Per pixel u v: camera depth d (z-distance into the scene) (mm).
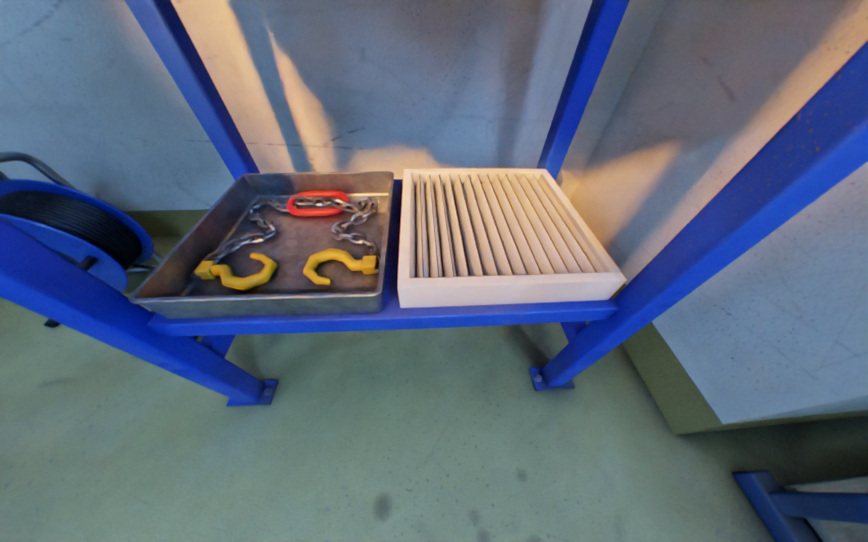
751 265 363
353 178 466
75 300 234
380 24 479
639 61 539
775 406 339
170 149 627
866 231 263
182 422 477
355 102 578
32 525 375
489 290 305
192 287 332
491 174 486
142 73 508
